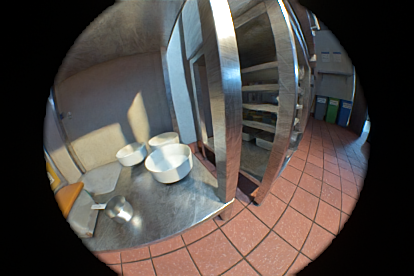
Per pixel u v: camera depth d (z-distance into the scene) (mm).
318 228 117
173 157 394
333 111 949
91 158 375
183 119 696
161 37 297
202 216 189
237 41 238
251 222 270
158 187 284
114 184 274
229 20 68
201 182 299
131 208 183
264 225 242
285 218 233
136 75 425
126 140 512
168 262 141
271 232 205
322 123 1119
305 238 118
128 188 267
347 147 375
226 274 104
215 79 107
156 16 155
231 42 83
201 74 646
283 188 372
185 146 364
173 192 265
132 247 92
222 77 96
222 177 176
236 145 145
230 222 290
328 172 312
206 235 251
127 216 153
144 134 573
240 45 265
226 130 124
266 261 112
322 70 968
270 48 249
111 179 300
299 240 125
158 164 348
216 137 151
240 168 382
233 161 155
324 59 780
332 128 845
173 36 427
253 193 401
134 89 450
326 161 393
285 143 185
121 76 374
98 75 281
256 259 131
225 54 86
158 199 237
